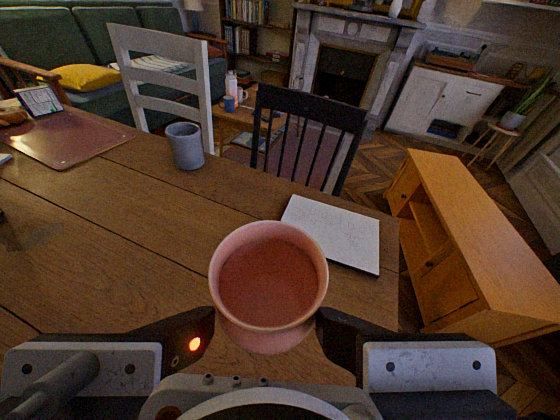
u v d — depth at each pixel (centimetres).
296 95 70.4
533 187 186.5
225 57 265.0
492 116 228.1
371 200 172.0
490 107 227.3
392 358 6.7
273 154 203.1
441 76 211.9
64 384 5.2
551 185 171.5
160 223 43.1
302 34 230.9
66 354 6.2
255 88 198.0
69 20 165.1
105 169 52.6
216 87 263.4
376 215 51.5
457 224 98.9
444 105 227.1
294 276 19.4
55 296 31.8
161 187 50.3
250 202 50.0
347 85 281.4
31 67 130.7
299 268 18.9
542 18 194.1
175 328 10.3
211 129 96.6
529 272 83.8
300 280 19.0
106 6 190.5
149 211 44.9
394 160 220.8
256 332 11.7
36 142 56.3
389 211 165.1
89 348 6.3
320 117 71.7
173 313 31.9
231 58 311.9
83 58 178.2
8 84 158.5
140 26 213.0
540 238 162.2
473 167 228.9
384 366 6.7
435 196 112.3
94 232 40.0
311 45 239.6
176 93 211.7
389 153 230.2
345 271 40.0
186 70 215.4
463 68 205.5
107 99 156.7
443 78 212.3
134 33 80.5
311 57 248.2
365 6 196.1
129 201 46.3
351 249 42.2
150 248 39.0
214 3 285.6
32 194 44.7
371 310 35.4
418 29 205.5
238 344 13.4
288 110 74.5
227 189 52.2
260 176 57.2
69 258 36.0
